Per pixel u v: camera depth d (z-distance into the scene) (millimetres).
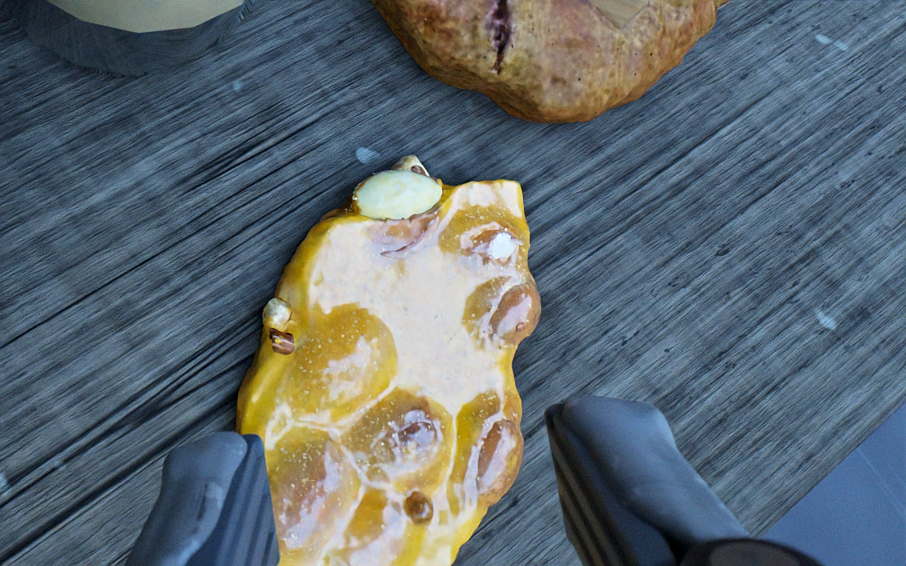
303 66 185
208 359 161
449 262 169
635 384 175
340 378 154
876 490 215
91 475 151
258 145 177
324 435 153
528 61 176
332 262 165
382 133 183
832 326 187
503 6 177
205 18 150
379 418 155
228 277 167
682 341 180
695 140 197
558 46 176
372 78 187
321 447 152
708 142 197
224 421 158
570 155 190
